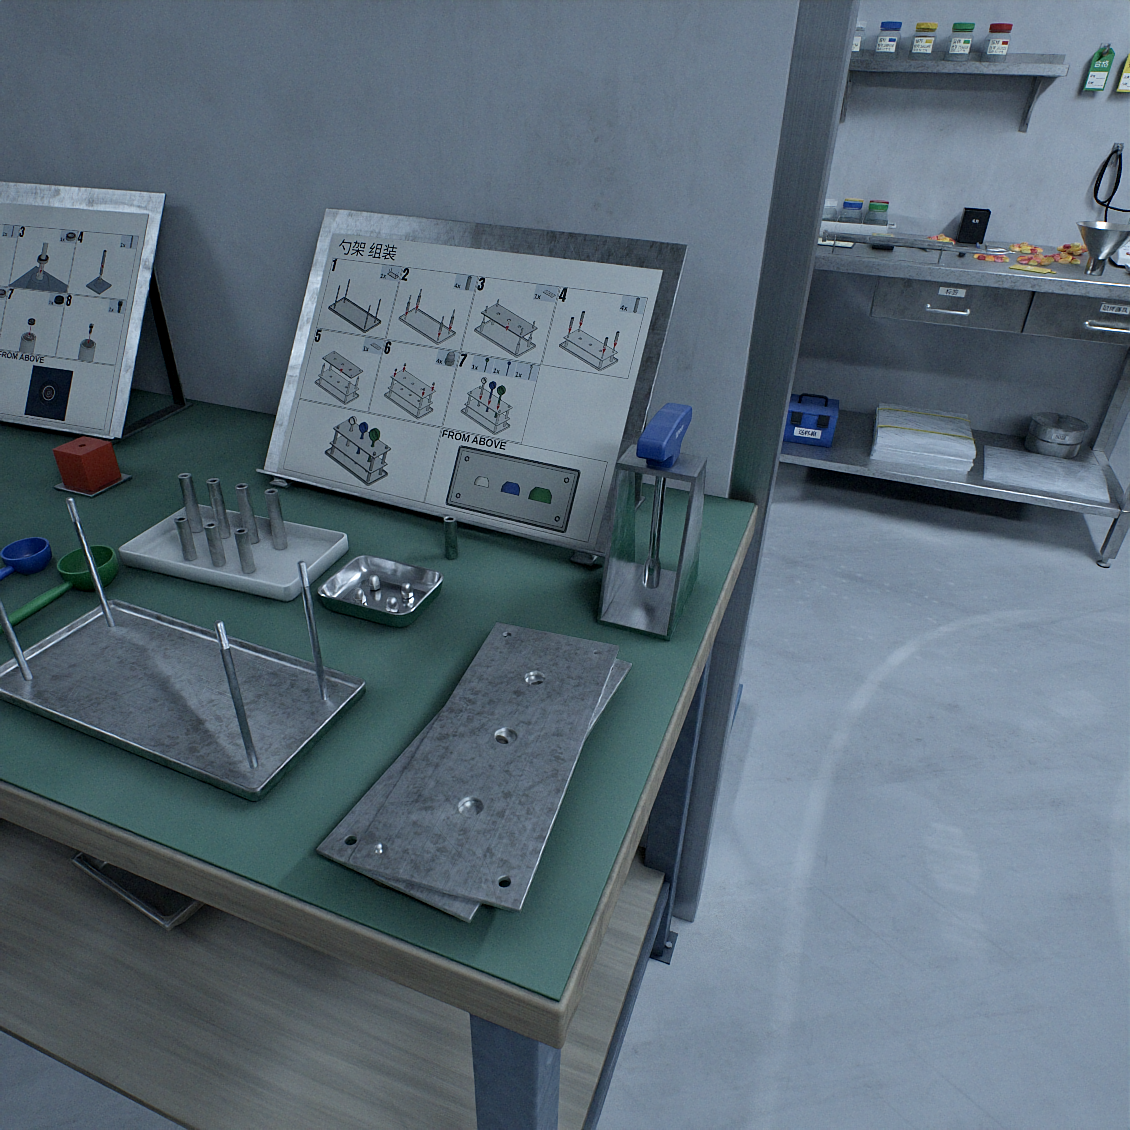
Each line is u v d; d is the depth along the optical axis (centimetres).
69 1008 102.8
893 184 270.5
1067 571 247.8
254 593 75.7
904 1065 120.6
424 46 85.8
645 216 86.1
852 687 196.9
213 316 113.7
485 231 89.3
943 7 243.5
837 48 72.9
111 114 103.8
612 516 70.2
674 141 81.6
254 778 55.4
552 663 64.5
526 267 87.3
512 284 87.7
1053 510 284.1
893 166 268.0
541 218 90.3
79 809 53.7
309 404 95.6
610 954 111.5
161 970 107.6
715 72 77.4
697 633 72.9
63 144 108.7
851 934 139.2
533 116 85.3
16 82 106.6
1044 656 209.9
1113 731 185.7
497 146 88.2
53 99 105.8
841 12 71.5
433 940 46.3
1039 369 281.5
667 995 129.0
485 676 62.8
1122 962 135.9
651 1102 115.3
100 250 106.4
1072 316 221.5
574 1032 102.2
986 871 151.2
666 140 81.8
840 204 279.1
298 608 74.5
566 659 65.0
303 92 93.1
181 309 115.2
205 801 54.6
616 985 107.7
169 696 62.4
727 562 83.9
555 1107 62.6
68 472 92.8
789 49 74.4
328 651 69.1
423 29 85.0
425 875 47.0
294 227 102.1
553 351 85.6
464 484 88.2
